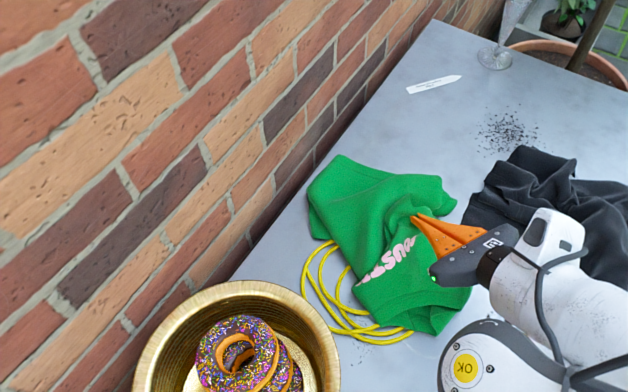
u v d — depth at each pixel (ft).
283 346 2.103
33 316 1.519
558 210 2.722
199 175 1.970
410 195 2.473
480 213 2.720
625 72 7.333
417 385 2.235
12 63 1.098
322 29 2.348
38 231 1.374
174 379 2.112
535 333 1.611
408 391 2.220
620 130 3.116
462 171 2.903
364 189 2.771
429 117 3.127
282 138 2.511
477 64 3.407
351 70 2.944
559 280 1.582
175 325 1.987
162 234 1.932
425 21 3.904
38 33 1.117
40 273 1.456
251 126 2.163
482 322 1.429
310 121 2.739
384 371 2.263
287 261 2.546
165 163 1.736
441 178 2.729
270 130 2.347
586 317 1.440
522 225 2.692
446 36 3.556
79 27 1.194
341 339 2.336
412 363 2.287
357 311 2.381
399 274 2.324
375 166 2.902
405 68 3.364
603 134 3.094
